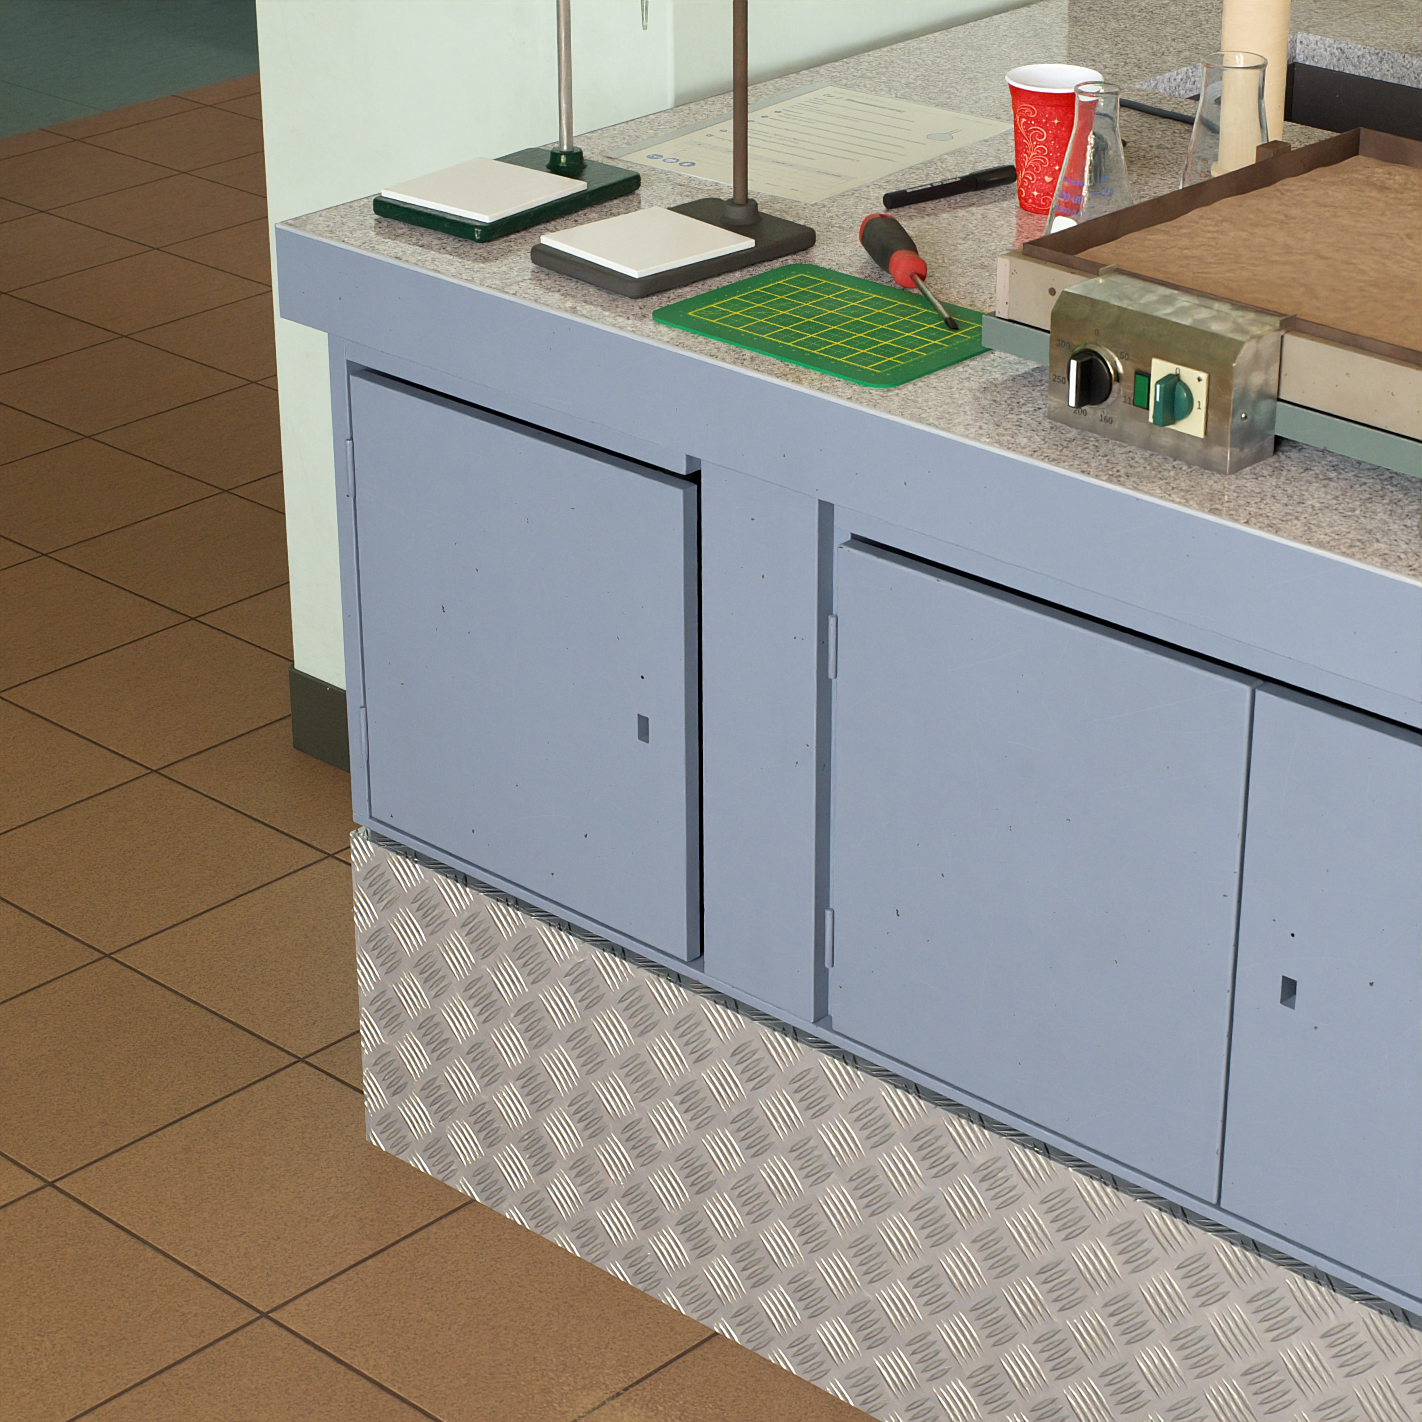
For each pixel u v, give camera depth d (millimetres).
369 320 2857
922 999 2694
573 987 2990
